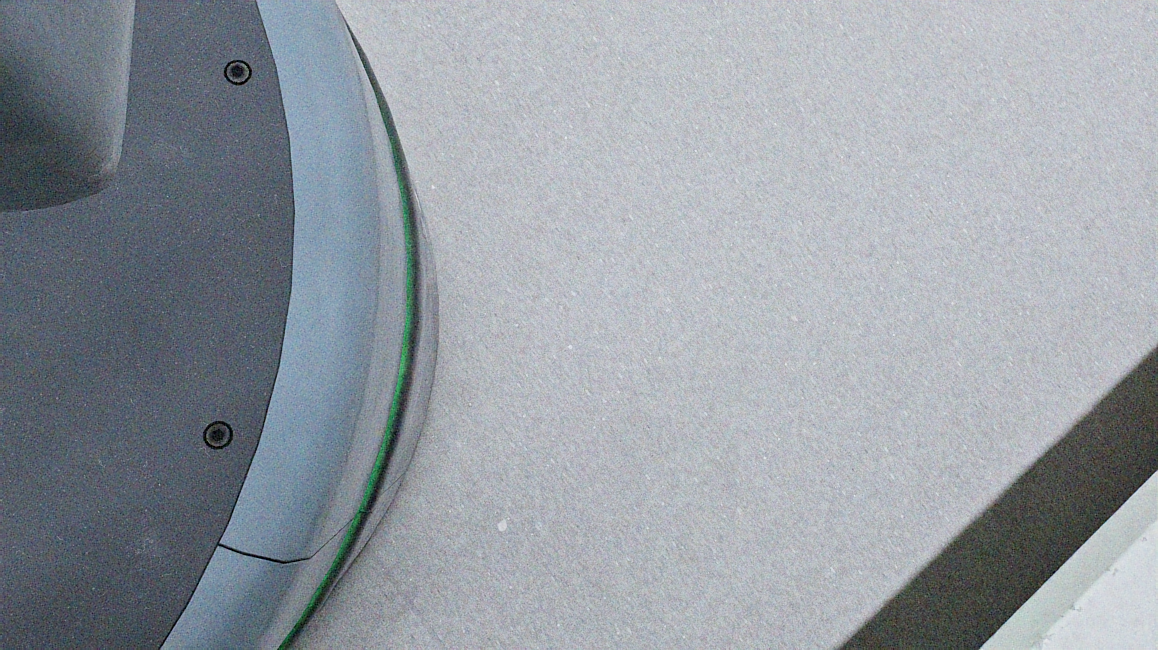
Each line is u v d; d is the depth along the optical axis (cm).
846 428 48.0
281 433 18.7
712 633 45.0
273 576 18.6
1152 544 31.4
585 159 47.8
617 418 45.9
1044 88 53.4
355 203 20.1
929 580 47.4
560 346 46.0
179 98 19.4
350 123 20.4
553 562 44.3
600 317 46.6
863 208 50.2
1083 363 51.0
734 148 49.4
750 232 48.8
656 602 44.8
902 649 46.6
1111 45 54.7
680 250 47.9
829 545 46.8
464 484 44.1
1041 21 54.1
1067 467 49.8
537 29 48.5
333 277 19.6
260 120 19.6
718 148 49.2
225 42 19.7
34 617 17.3
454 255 45.8
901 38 52.3
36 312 18.2
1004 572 48.2
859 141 50.8
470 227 46.2
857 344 48.8
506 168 47.0
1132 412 51.0
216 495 18.2
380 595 42.7
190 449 18.3
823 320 48.7
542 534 44.4
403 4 47.4
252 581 18.4
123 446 18.1
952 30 52.9
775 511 46.6
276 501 18.6
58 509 17.7
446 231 45.9
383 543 43.0
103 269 18.5
